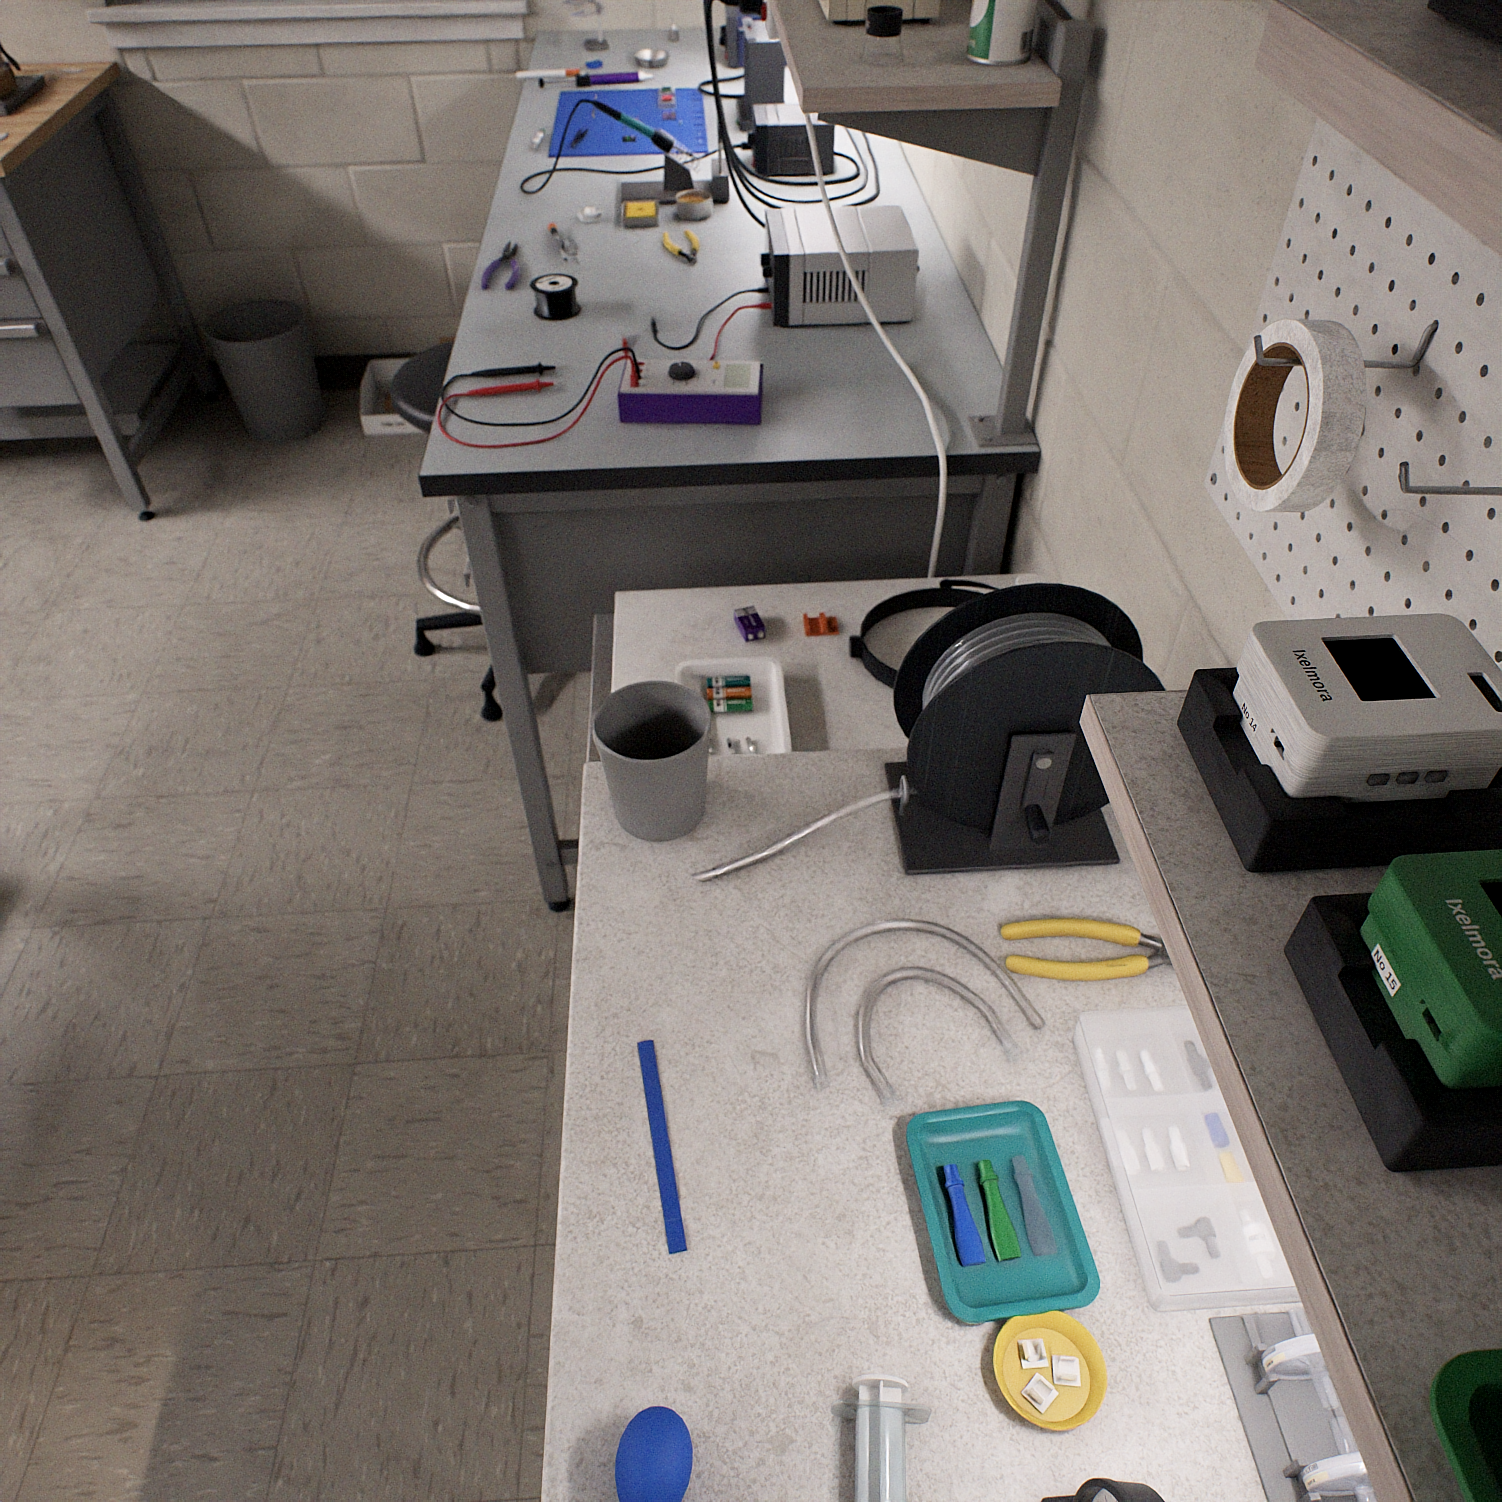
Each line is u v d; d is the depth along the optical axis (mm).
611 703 985
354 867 2095
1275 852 436
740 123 2222
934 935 936
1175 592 1023
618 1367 708
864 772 1067
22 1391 1481
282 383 3043
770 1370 706
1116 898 962
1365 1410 317
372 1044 1836
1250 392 675
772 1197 783
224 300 3180
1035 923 924
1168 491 1027
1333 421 596
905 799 987
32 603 2657
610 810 1035
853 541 1554
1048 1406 686
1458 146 254
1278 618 842
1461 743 413
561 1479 666
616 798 985
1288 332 625
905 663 938
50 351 2573
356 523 2882
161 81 2802
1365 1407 317
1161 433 1036
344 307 3216
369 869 2091
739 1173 795
